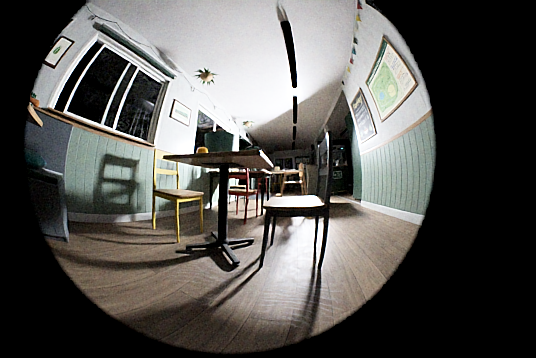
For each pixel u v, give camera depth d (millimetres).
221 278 479
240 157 676
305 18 838
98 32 445
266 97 2876
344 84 1672
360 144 1492
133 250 549
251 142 5652
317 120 3694
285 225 1357
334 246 591
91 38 403
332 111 2758
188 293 316
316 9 624
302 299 216
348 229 759
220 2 809
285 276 443
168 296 257
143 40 1145
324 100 2582
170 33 1203
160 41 1304
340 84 1849
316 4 546
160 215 1453
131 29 883
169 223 1309
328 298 144
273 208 651
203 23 1125
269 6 810
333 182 2940
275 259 657
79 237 291
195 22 1093
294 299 235
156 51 1420
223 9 918
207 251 803
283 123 4222
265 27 1157
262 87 2528
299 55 1530
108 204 845
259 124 4446
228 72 2150
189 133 2189
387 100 588
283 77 2138
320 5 532
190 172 2134
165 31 1146
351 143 2046
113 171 977
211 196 2424
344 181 2768
